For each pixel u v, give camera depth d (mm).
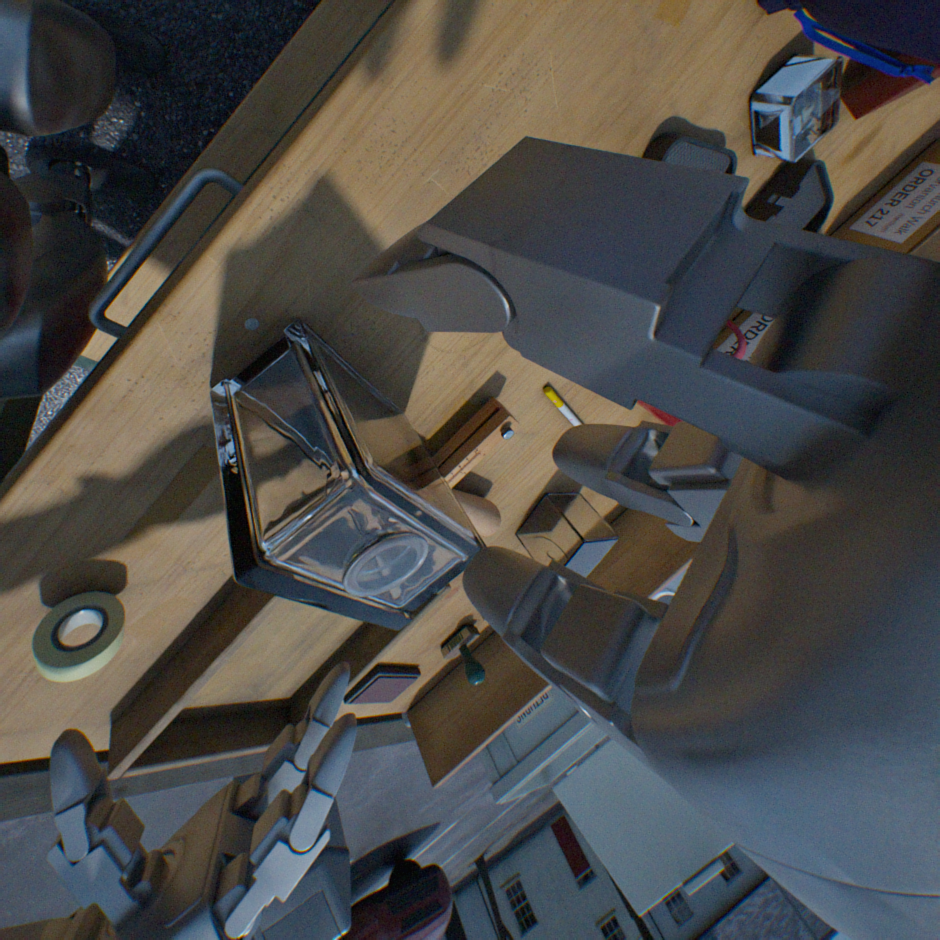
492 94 287
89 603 353
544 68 292
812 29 323
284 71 727
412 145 282
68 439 288
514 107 298
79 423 286
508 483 547
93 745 471
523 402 473
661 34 315
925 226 504
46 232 537
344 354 344
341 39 737
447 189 308
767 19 347
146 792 1259
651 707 65
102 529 335
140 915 238
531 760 1118
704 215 55
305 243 286
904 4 259
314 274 300
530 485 572
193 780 1350
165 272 809
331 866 1971
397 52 252
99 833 246
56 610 343
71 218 598
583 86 311
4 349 370
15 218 304
